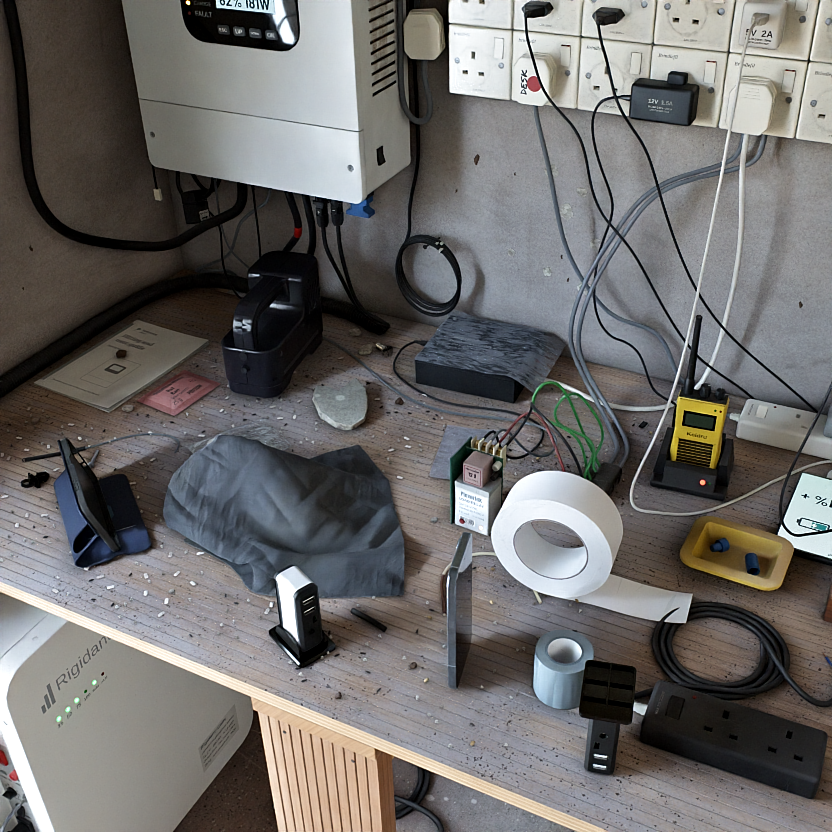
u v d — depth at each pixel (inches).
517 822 74.70
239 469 46.93
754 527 46.97
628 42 47.34
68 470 46.70
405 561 45.63
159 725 66.68
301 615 39.65
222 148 55.16
